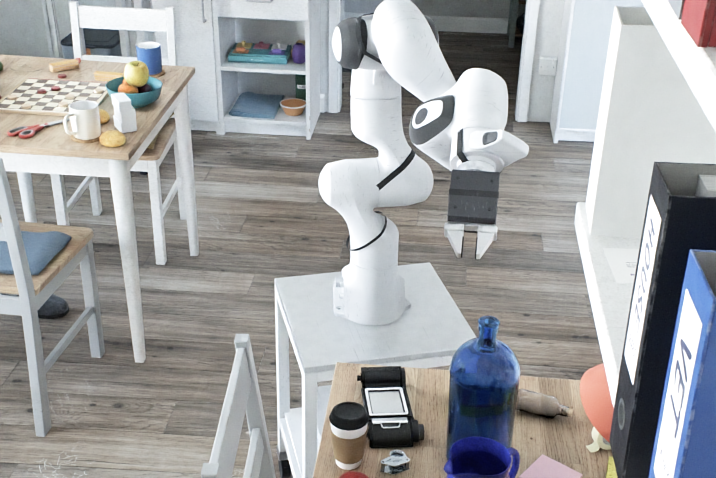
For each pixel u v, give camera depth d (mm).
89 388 3170
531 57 5109
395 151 2196
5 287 2820
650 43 1367
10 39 5359
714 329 731
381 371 1921
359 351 2263
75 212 4249
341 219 4235
